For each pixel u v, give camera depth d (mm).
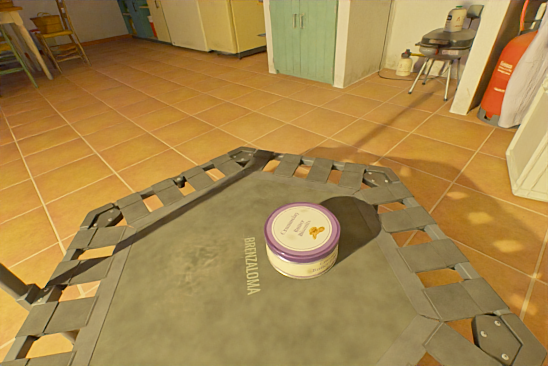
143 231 809
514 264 915
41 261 1077
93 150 1794
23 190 1482
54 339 830
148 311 609
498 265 917
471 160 1398
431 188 1250
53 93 2890
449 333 525
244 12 3211
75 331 762
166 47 4504
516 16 1671
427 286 876
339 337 537
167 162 1602
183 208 878
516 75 1428
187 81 2877
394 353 507
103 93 2760
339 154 1534
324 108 2057
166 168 1551
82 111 2391
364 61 2442
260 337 548
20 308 921
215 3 3134
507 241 990
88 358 539
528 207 1114
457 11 1774
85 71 3577
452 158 1424
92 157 1718
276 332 553
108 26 5307
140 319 596
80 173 1577
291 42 2498
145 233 802
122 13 5305
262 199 884
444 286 600
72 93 2840
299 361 509
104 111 2351
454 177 1300
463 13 1770
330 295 607
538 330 751
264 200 880
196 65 3394
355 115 1920
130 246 764
